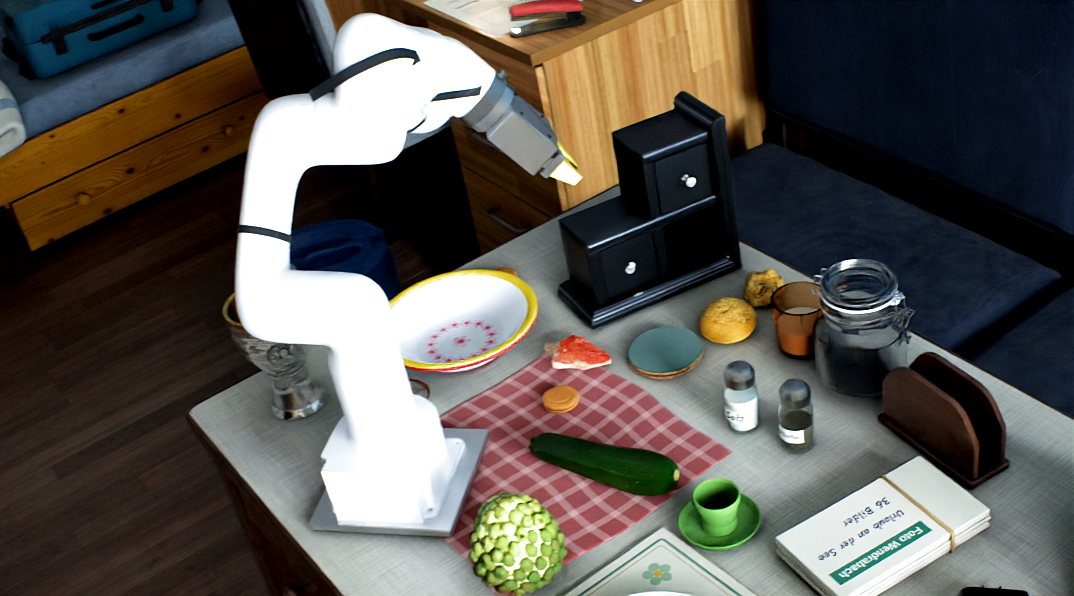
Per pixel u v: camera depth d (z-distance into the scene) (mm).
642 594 1350
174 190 3955
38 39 3604
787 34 2595
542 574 1384
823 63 2542
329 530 1534
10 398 3202
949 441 1426
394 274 2779
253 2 2911
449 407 1689
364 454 1502
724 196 1762
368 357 1429
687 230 1856
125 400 3113
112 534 2728
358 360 1428
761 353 1672
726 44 2794
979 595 1257
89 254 3725
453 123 2961
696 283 1805
